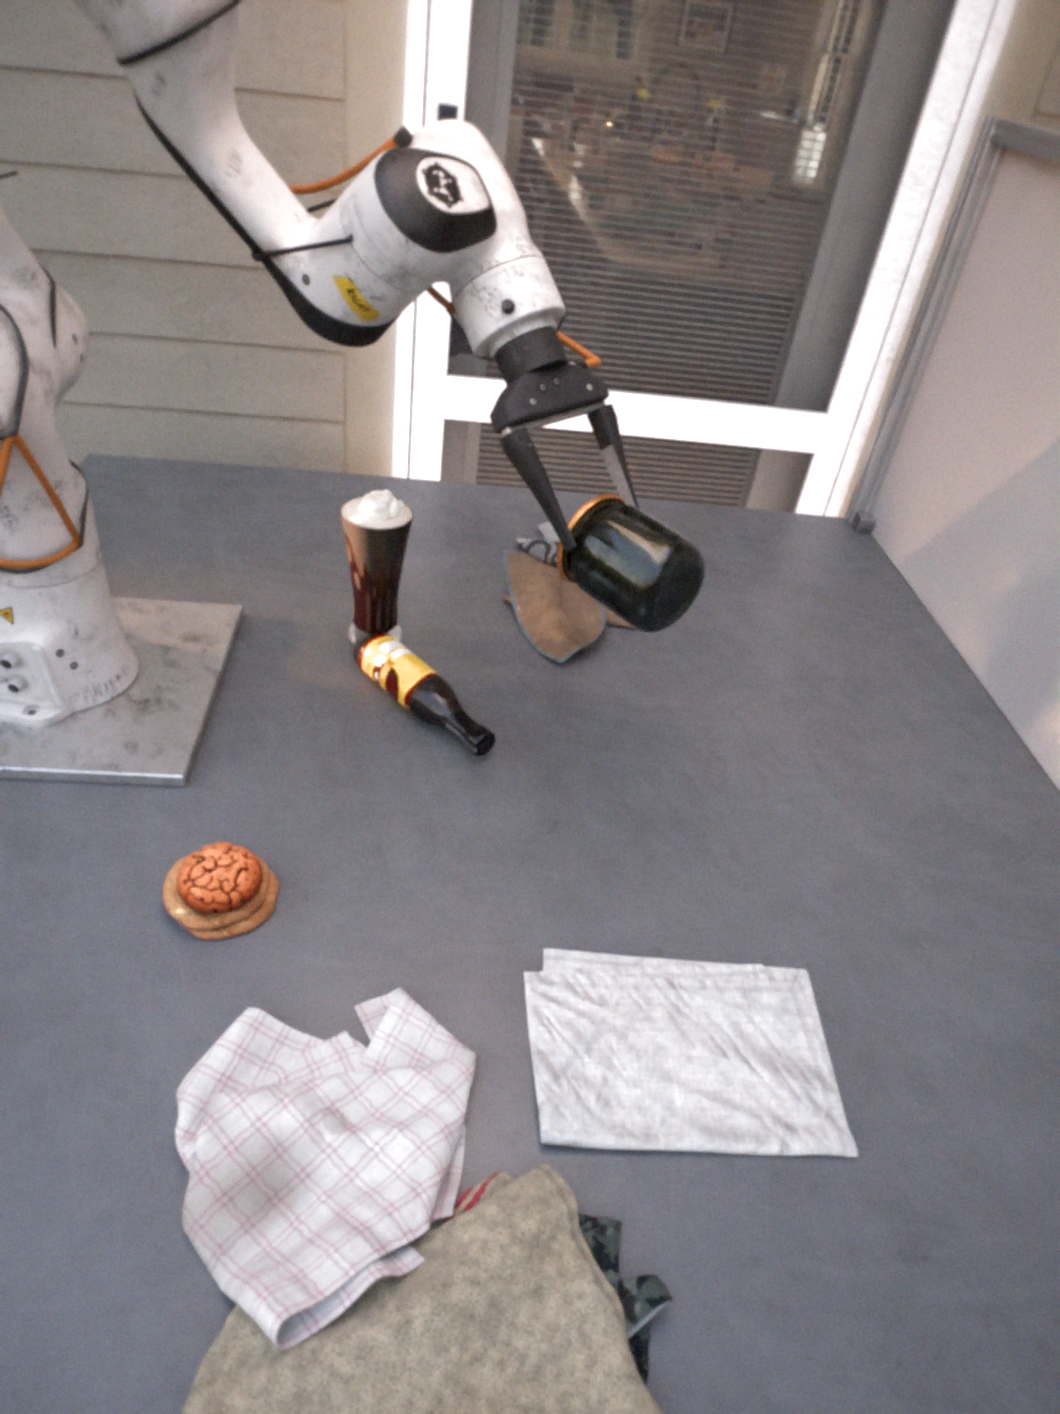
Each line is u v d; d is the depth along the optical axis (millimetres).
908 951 831
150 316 1502
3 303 727
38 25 1231
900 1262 614
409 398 1637
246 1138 599
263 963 740
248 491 1375
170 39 583
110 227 1410
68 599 866
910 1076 729
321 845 846
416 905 805
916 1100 713
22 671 889
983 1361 569
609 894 842
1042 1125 707
